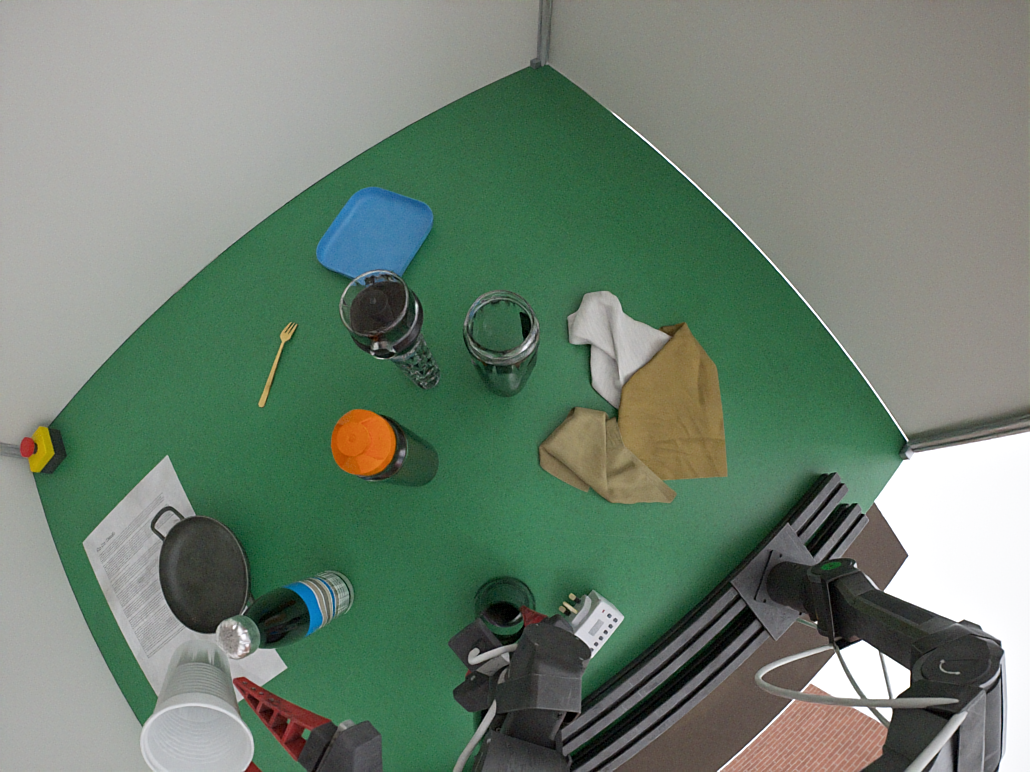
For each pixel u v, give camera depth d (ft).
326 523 1.986
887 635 0.957
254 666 1.815
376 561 1.954
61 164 1.157
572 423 2.030
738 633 1.792
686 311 2.240
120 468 2.007
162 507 1.970
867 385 2.177
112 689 1.671
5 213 1.071
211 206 1.985
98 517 1.939
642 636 1.897
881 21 0.950
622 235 2.331
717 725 3.903
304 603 1.430
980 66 0.772
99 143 1.237
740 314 2.245
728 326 2.228
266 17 1.343
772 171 1.890
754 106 1.702
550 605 1.927
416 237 2.304
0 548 1.463
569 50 2.390
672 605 1.929
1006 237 1.046
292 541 1.962
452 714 1.805
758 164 1.934
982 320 1.326
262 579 1.916
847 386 2.172
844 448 2.097
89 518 1.934
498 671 1.182
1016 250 1.033
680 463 2.067
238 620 1.111
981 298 1.281
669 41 1.790
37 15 0.672
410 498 2.020
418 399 2.120
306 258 2.283
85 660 1.624
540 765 0.747
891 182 1.374
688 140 2.215
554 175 2.414
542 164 2.431
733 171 2.108
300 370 2.143
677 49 1.793
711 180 2.293
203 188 1.858
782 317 2.249
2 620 1.256
